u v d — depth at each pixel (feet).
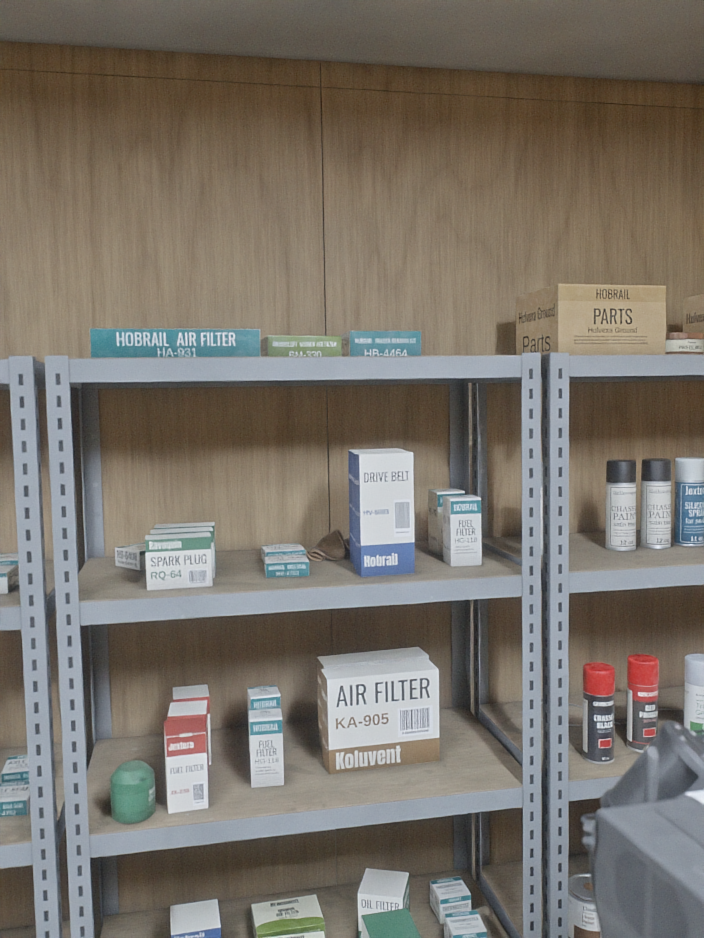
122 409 6.131
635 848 2.815
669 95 6.797
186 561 5.037
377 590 5.069
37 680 4.708
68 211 5.963
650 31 5.838
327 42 5.922
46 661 4.714
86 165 5.965
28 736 4.720
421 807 5.223
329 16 5.526
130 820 4.939
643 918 2.776
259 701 5.792
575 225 6.717
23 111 5.859
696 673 5.785
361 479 5.216
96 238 6.013
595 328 5.598
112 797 4.975
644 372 5.312
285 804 5.164
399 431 6.552
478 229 6.562
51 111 5.895
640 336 5.683
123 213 6.037
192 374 4.765
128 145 6.011
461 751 5.902
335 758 5.573
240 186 6.184
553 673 5.326
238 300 6.239
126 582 5.234
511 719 6.479
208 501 6.300
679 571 5.460
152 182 6.061
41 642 4.698
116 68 5.959
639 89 6.743
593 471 6.899
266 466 6.367
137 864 6.388
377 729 5.628
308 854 6.649
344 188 6.335
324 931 5.936
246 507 6.359
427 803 5.229
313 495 6.454
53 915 4.817
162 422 6.193
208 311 6.202
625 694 6.984
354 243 6.379
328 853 6.681
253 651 6.448
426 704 5.697
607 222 6.769
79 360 4.639
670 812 3.016
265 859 6.583
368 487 5.231
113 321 6.075
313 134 6.261
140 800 4.952
